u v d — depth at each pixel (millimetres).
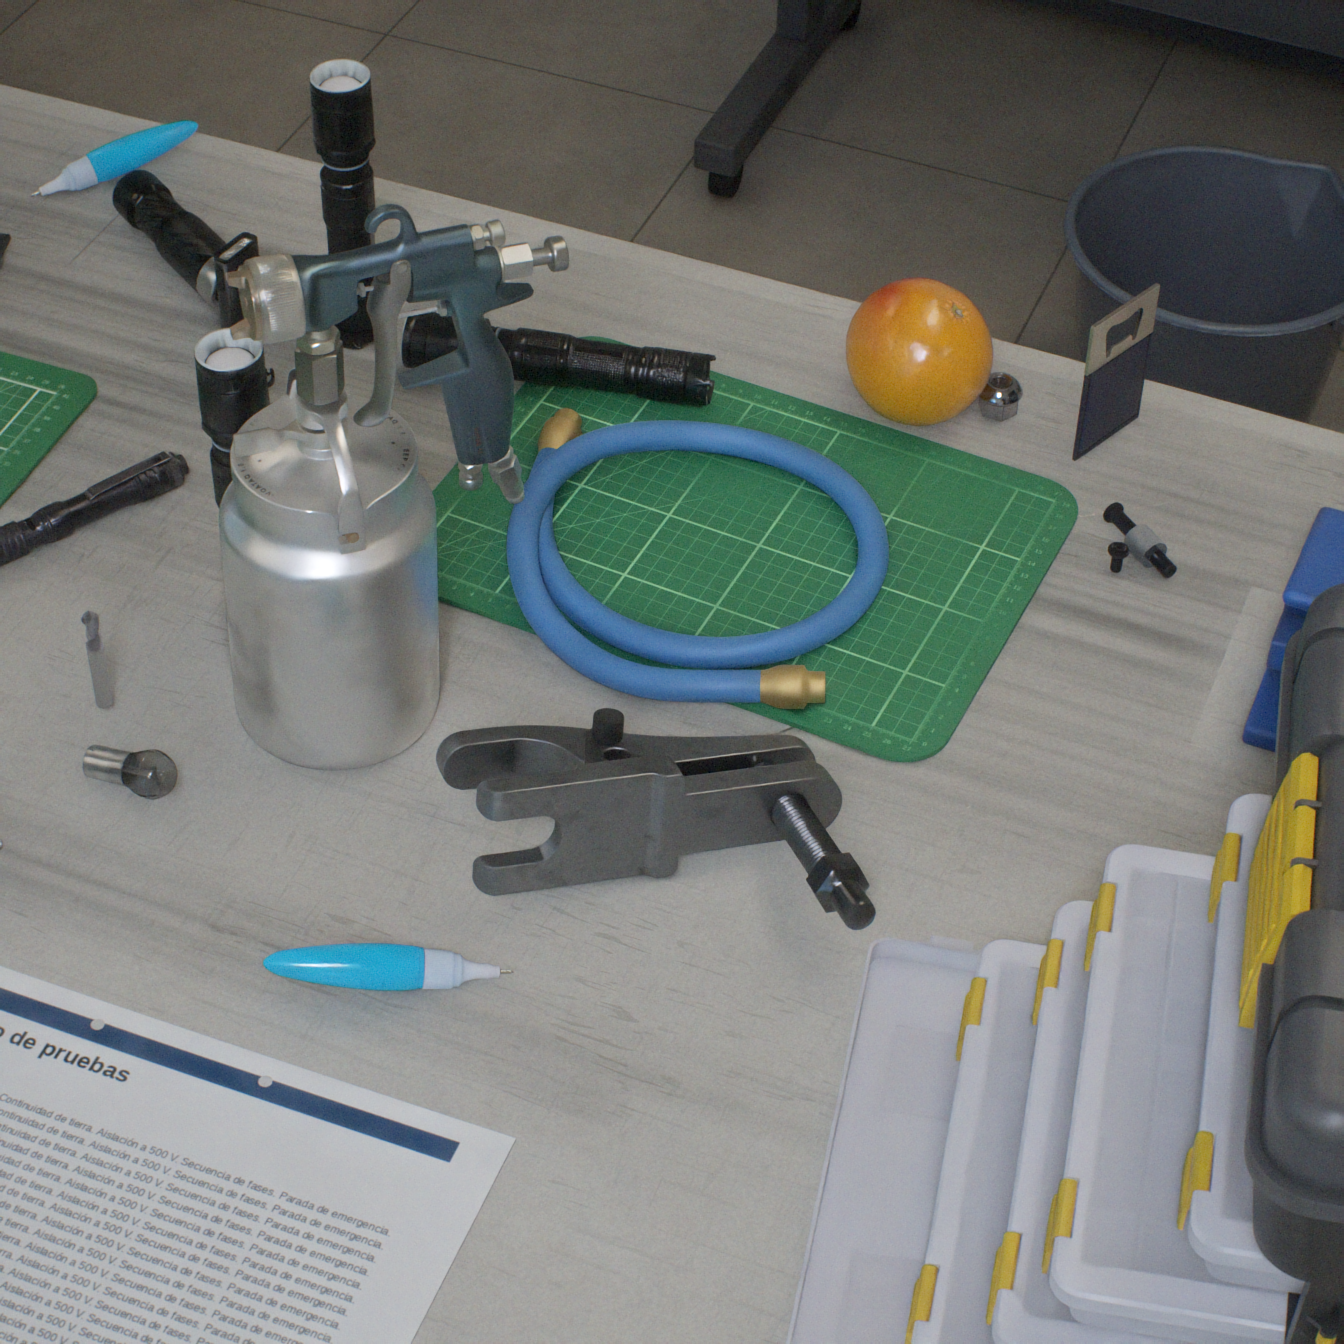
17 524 1377
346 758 1276
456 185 3186
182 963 1205
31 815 1265
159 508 1416
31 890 1233
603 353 1461
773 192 3187
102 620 1357
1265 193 2790
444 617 1362
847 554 1394
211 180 1624
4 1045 1169
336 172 1432
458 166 3214
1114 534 1415
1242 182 2793
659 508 1416
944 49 3415
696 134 3269
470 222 1597
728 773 1237
